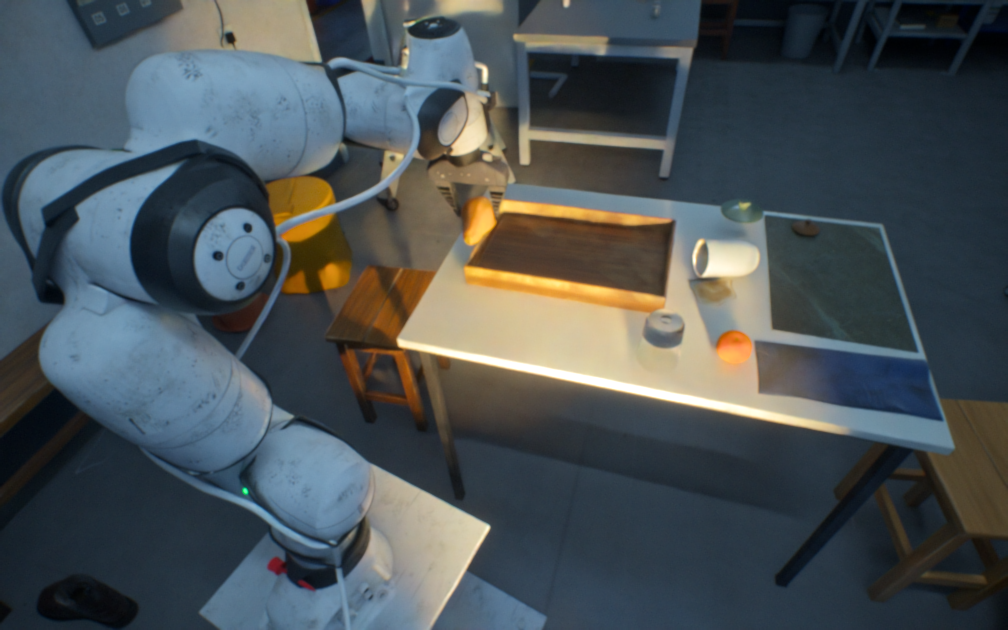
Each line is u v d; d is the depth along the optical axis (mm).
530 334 1085
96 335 383
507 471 1690
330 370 2033
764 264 1199
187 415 441
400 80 622
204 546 1570
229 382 475
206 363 448
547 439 1765
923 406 910
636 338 1061
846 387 947
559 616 1386
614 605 1397
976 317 2046
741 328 1065
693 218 1340
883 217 2529
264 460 582
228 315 2139
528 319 1116
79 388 386
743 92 3610
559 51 2558
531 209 1351
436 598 834
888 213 2550
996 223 2450
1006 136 3004
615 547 1503
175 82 387
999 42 3935
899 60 3853
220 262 365
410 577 859
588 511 1582
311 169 518
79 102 1730
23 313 1681
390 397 1719
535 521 1569
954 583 1256
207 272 362
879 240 1234
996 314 2051
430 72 666
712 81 3769
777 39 4291
